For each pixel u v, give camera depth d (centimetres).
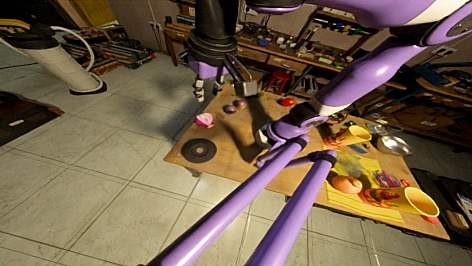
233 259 82.2
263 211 102.2
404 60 16.7
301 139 17.1
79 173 97.0
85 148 108.9
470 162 188.5
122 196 92.7
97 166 102.0
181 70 209.6
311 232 98.9
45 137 108.9
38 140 106.4
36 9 189.4
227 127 50.6
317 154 18.8
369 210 39.4
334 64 132.8
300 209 10.4
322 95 25.4
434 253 104.5
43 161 97.9
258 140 46.7
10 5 170.8
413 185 48.5
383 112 198.5
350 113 216.1
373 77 18.6
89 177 96.5
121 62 185.7
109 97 148.2
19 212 79.0
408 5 10.4
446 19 12.0
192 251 7.1
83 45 174.2
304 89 187.1
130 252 76.6
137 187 97.7
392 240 105.1
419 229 38.5
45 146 104.5
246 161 42.8
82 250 73.9
